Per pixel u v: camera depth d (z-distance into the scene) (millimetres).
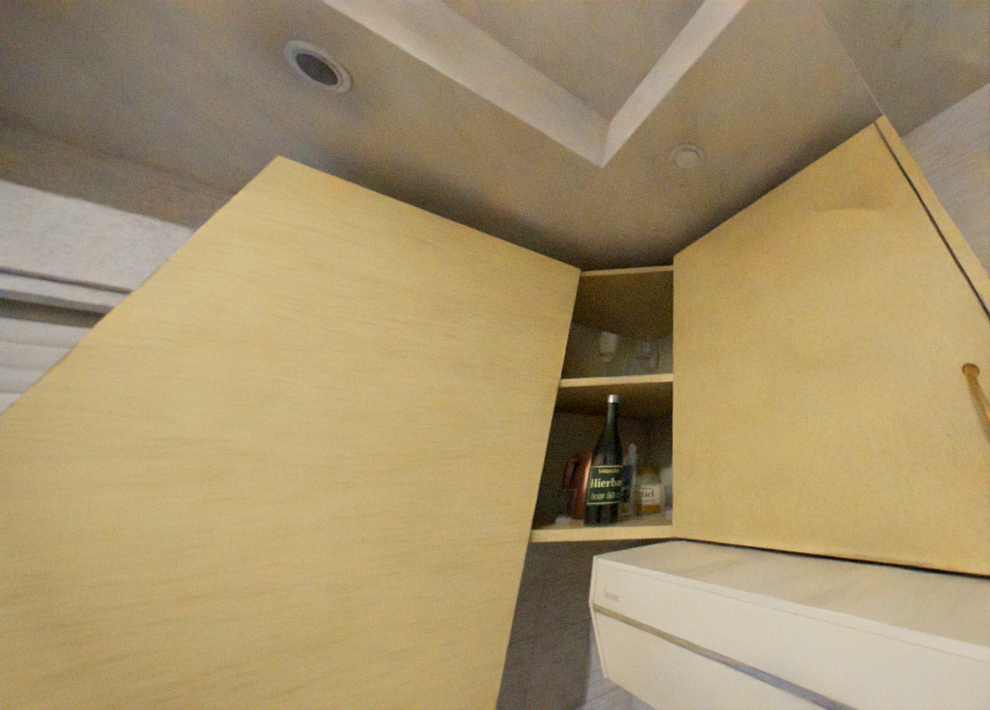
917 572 351
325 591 433
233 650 376
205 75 547
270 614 401
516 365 711
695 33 603
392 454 528
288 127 630
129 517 368
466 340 666
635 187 791
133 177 675
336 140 657
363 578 458
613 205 840
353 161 700
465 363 648
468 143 673
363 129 639
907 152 528
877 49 716
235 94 575
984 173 725
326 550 447
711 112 635
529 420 684
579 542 943
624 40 684
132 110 592
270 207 551
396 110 609
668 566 417
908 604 269
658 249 1008
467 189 777
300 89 571
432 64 549
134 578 356
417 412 570
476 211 840
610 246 986
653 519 707
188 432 414
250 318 487
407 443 545
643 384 774
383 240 641
